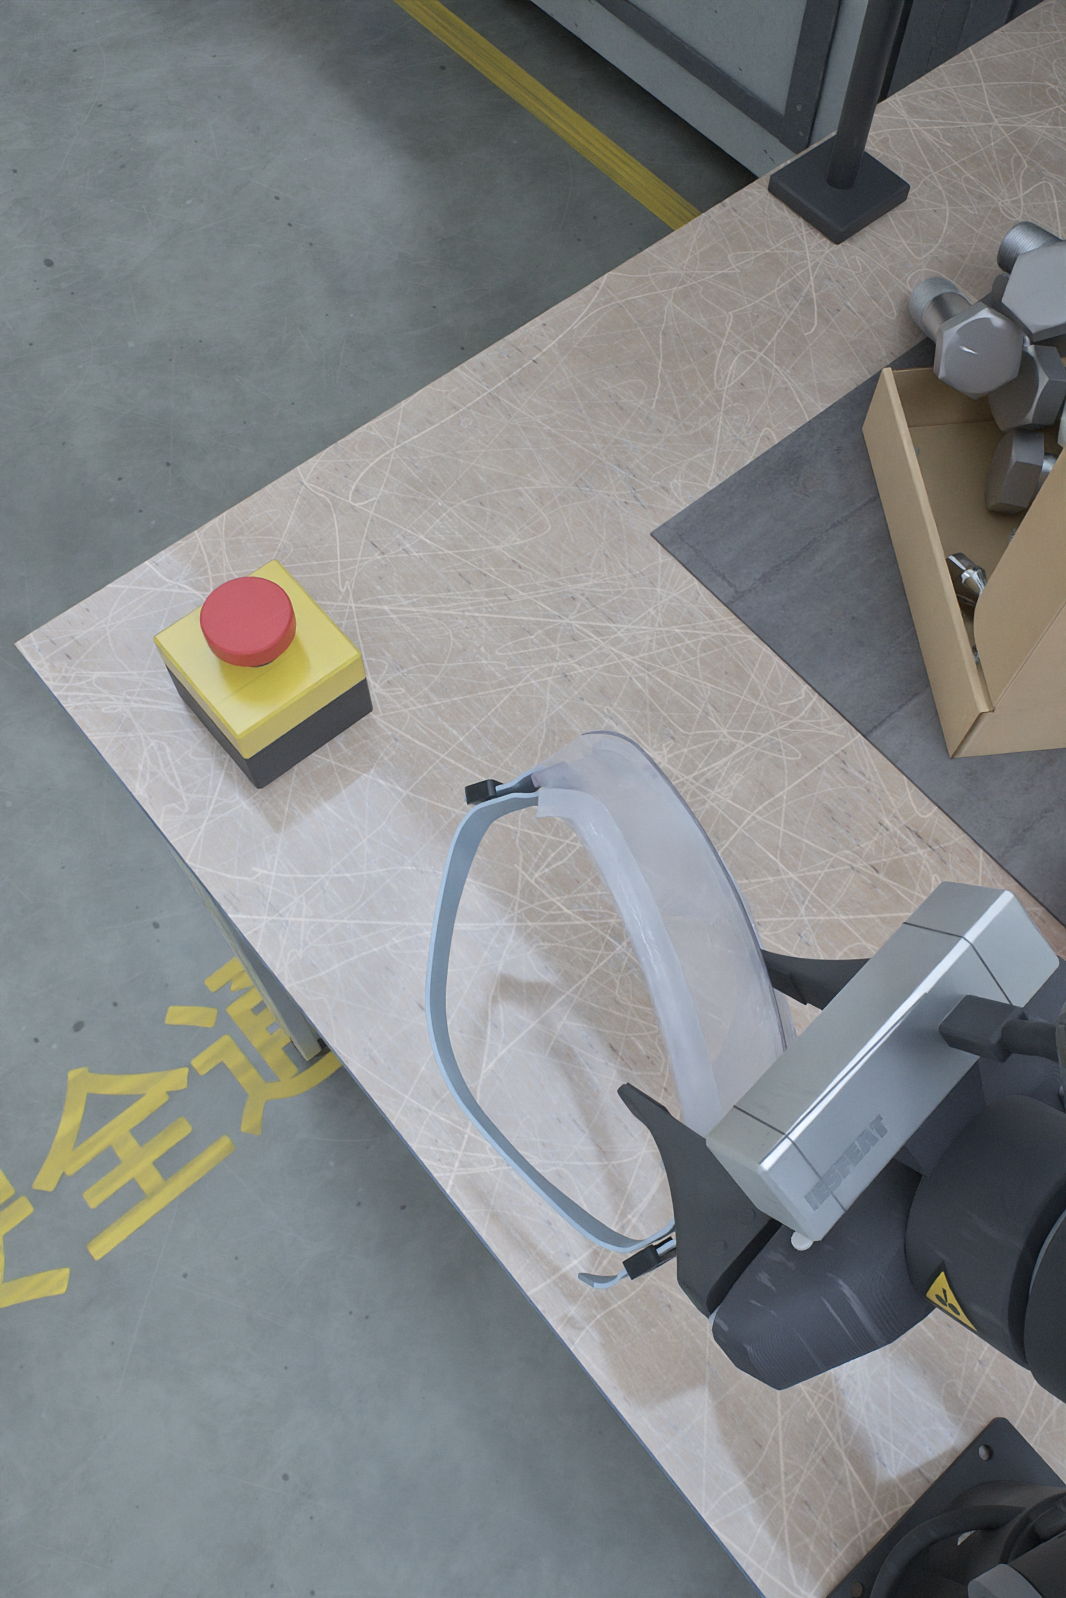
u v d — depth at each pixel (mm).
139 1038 1301
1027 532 539
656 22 1690
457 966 592
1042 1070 336
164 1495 1134
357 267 1735
